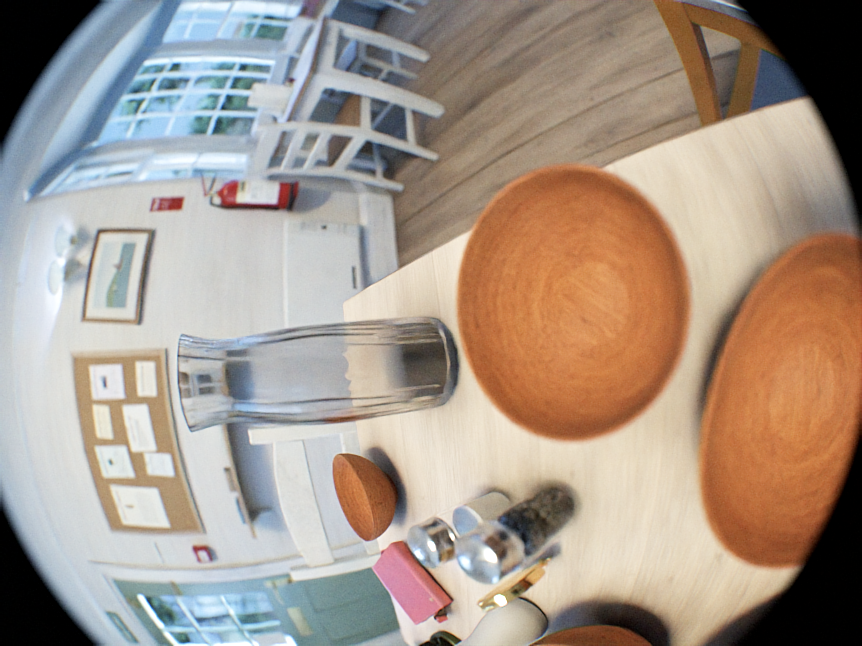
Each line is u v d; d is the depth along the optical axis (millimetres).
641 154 113
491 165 1138
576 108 768
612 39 535
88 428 677
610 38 539
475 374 158
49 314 588
